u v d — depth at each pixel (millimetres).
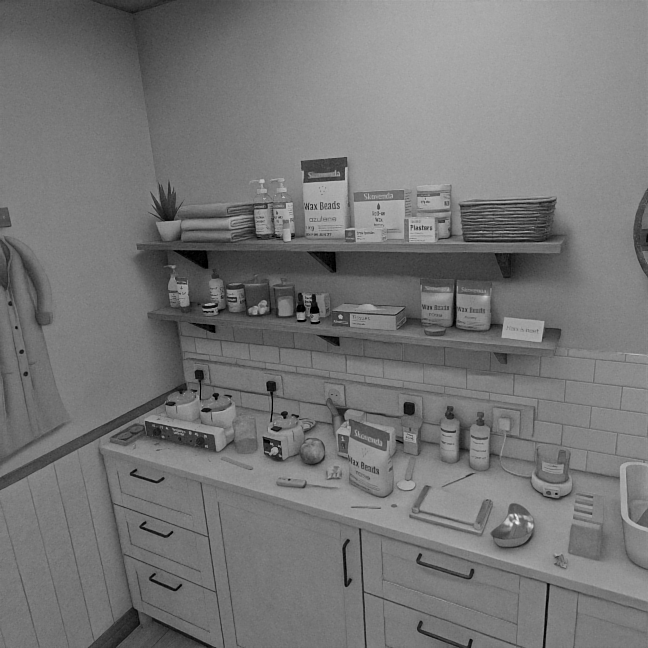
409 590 1443
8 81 1595
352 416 1755
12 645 1744
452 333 1552
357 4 1568
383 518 1445
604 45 1306
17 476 1710
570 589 1210
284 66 1735
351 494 1565
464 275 1633
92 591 2016
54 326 1793
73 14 1765
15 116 1622
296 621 1713
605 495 1485
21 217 1663
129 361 2093
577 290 1488
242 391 2217
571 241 1461
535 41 1374
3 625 1711
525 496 1503
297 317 1783
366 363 1882
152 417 2002
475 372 1692
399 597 1467
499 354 1517
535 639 1291
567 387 1565
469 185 1553
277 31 1714
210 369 2222
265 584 1739
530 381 1614
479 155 1517
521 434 1635
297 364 2035
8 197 1622
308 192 1709
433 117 1550
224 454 1849
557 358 1556
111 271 1983
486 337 1494
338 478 1654
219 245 1806
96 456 1983
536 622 1277
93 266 1911
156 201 1993
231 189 1974
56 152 1750
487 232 1385
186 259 2180
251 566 1749
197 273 2172
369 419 1942
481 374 1684
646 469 1409
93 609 2027
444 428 1677
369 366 1880
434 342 1516
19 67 1621
